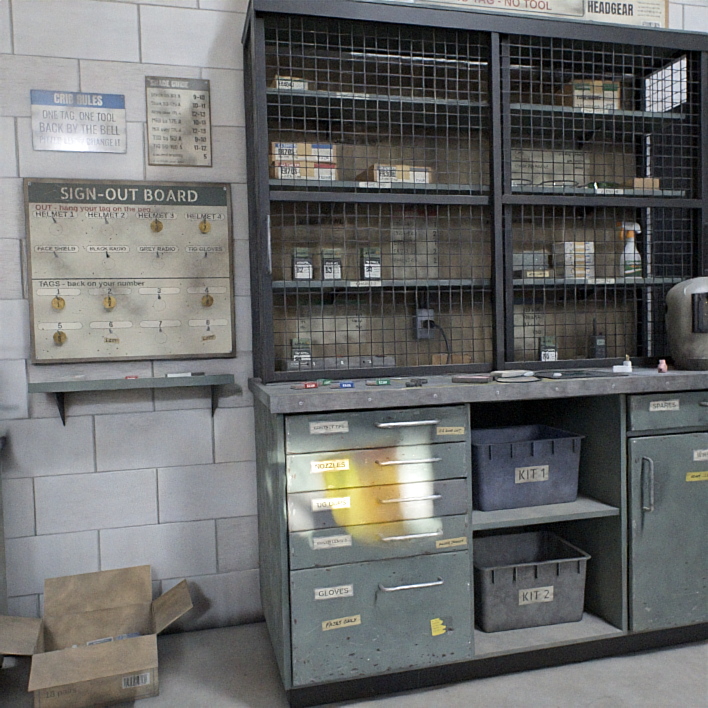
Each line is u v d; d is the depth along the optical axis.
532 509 2.102
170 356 2.314
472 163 2.589
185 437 2.366
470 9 2.157
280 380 2.083
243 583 2.435
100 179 2.268
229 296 2.356
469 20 2.160
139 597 2.205
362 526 1.849
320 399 1.776
